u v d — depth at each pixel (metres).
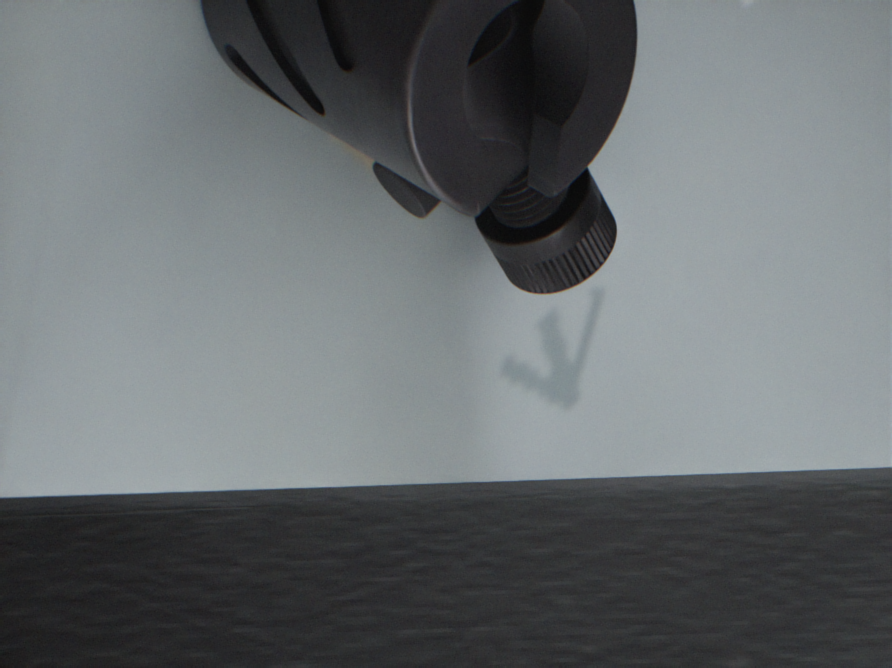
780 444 0.290
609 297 0.260
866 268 0.285
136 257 0.218
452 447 0.254
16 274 0.212
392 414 0.247
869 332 0.291
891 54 0.271
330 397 0.240
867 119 0.274
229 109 0.218
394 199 0.228
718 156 0.261
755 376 0.281
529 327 0.254
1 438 0.218
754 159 0.265
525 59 0.208
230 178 0.221
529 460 0.263
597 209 0.236
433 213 0.238
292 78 0.205
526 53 0.208
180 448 0.231
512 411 0.258
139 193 0.215
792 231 0.274
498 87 0.212
